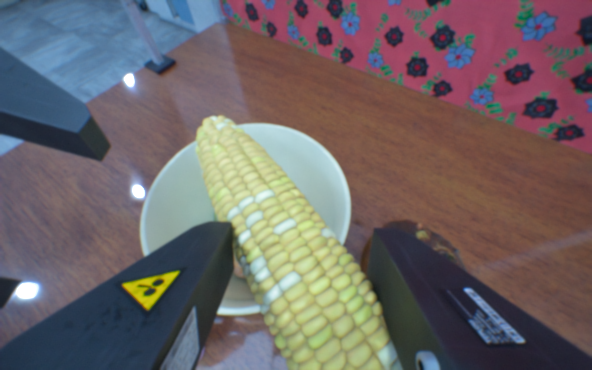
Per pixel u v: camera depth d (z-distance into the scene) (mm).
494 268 374
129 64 2063
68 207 451
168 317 61
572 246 388
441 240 324
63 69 2053
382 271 95
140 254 401
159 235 300
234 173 116
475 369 51
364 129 530
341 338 84
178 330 61
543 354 55
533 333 60
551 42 403
